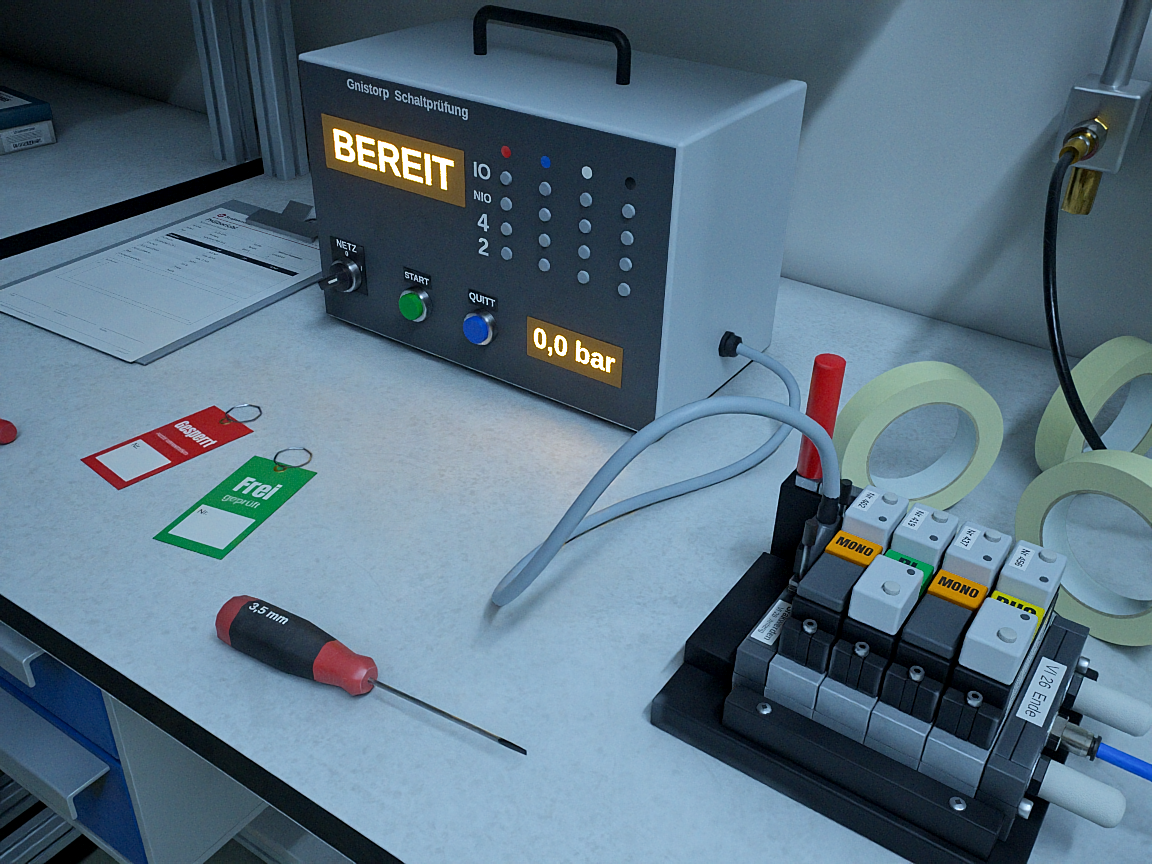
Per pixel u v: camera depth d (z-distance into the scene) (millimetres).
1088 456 652
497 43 933
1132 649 667
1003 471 828
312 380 915
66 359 933
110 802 824
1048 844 546
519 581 597
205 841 868
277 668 622
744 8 1030
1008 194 966
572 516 553
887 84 984
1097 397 745
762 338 954
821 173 1056
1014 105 932
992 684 507
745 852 535
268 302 1032
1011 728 527
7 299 1018
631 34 1109
